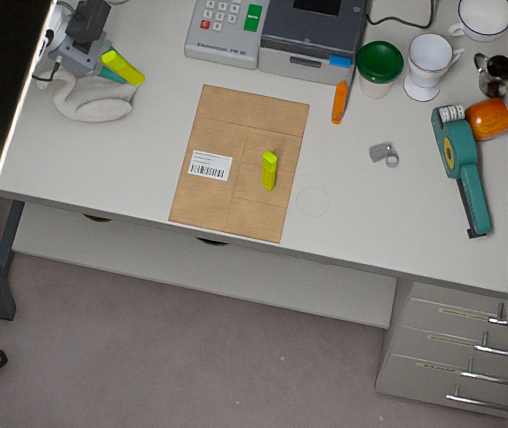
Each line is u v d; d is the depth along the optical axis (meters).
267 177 2.528
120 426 3.305
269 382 3.362
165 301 3.442
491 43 2.728
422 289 2.660
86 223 3.264
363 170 2.602
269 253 3.245
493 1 2.723
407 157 2.616
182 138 2.619
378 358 3.395
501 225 2.563
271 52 2.598
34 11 0.482
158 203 2.562
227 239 2.551
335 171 2.599
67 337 3.395
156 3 2.744
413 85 2.661
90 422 3.307
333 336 3.416
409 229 2.554
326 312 3.188
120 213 2.553
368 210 2.568
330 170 2.600
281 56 2.604
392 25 2.738
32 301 3.432
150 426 3.307
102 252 3.234
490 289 2.510
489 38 2.673
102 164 2.592
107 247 3.240
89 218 3.227
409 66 2.582
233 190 2.572
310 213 2.562
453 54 2.587
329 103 2.660
